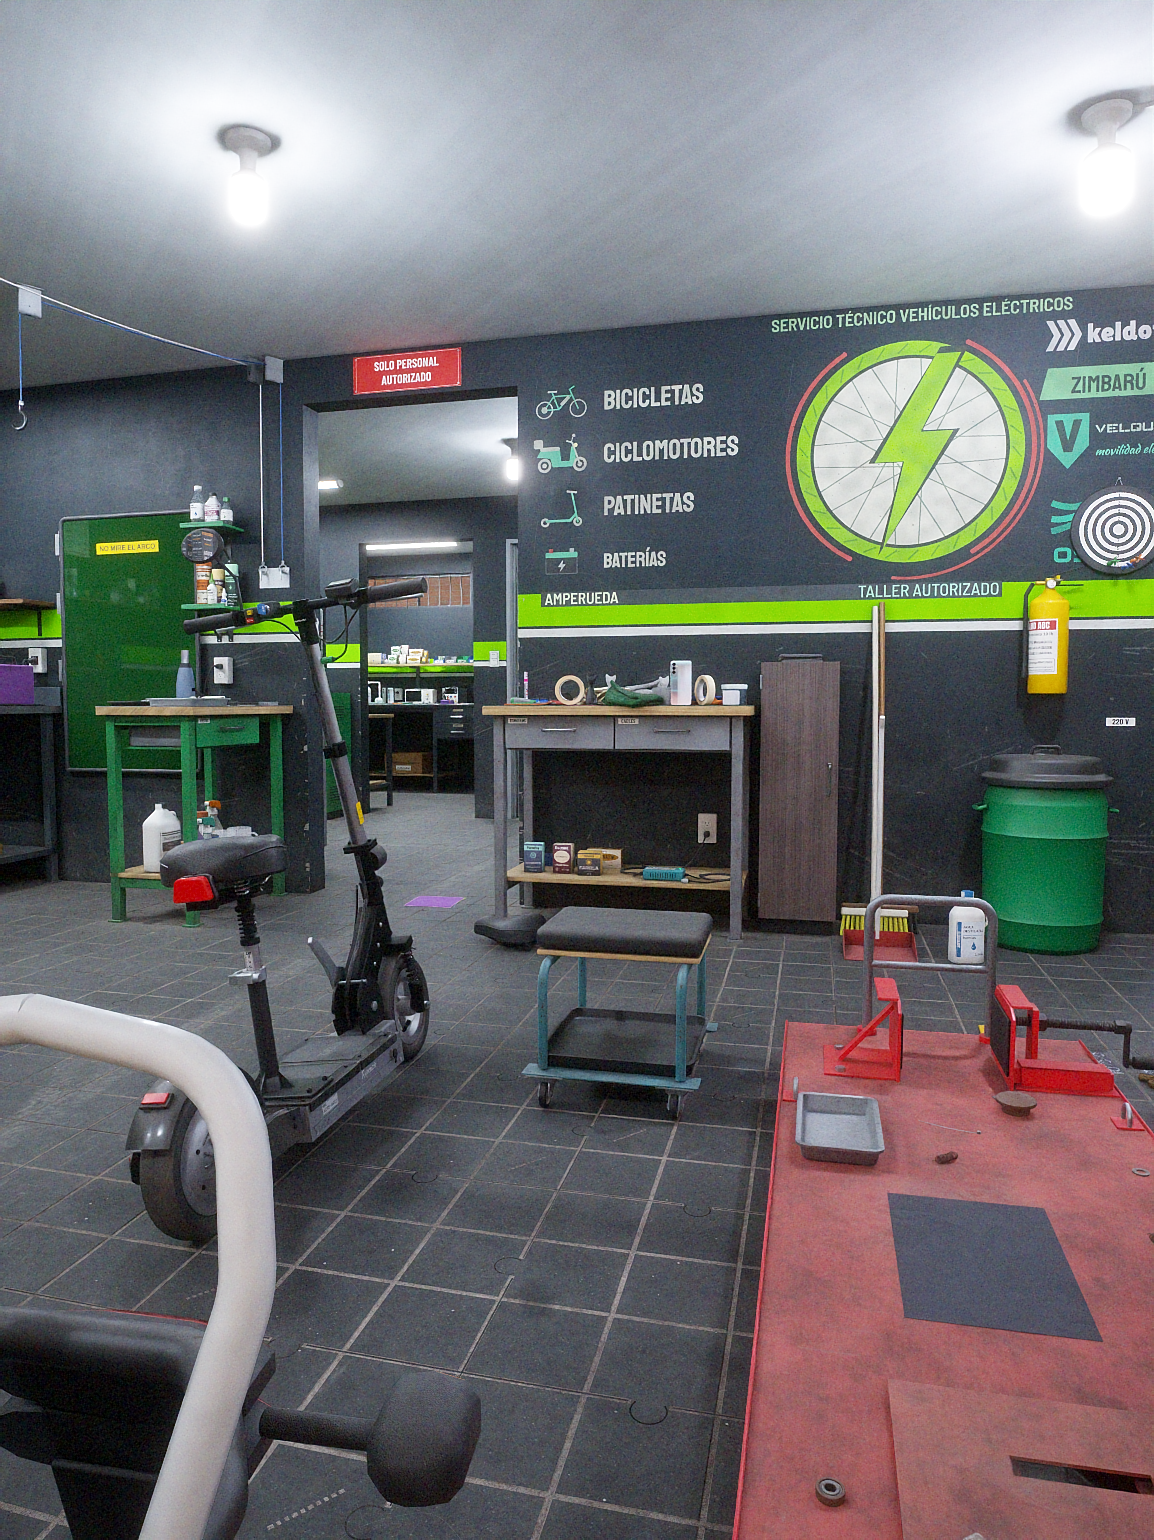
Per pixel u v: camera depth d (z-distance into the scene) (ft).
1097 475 11.809
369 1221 5.357
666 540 13.099
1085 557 11.848
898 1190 4.578
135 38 7.213
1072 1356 3.374
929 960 10.830
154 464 14.866
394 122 8.356
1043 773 10.898
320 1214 5.428
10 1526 3.291
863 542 12.502
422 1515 3.374
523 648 13.659
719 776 13.125
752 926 12.524
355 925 7.453
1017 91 7.868
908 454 12.306
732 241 10.576
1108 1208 4.384
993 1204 4.431
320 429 17.902
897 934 11.368
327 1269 4.892
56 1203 5.520
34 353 13.834
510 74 7.708
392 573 33.376
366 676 25.252
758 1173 5.913
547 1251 5.065
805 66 7.594
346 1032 7.099
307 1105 5.680
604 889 13.598
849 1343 3.467
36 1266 4.880
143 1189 4.843
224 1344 0.869
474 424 17.629
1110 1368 3.307
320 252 10.814
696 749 11.671
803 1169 4.796
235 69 7.606
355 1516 3.367
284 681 14.564
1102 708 11.958
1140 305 11.575
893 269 11.235
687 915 7.502
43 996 1.031
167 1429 1.156
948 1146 5.033
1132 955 10.982
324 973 10.336
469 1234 5.229
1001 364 11.982
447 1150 6.227
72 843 15.642
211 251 10.756
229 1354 0.868
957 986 9.826
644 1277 4.830
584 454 13.288
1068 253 10.763
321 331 13.149
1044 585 12.028
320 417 17.146
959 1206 4.418
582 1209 5.493
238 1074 0.977
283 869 5.682
